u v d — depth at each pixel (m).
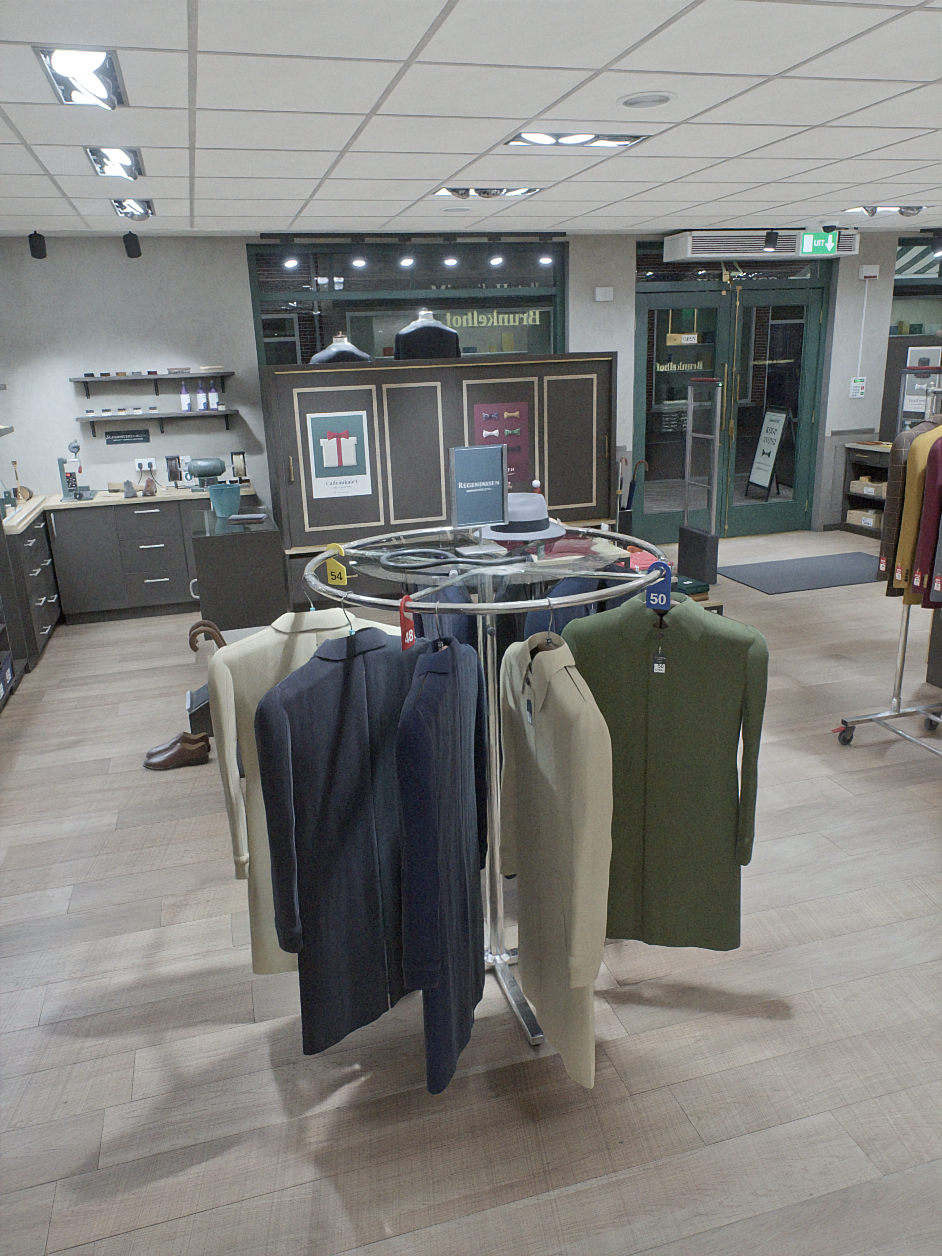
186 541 6.679
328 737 2.087
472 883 2.274
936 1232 1.934
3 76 2.613
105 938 3.019
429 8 2.212
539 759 2.039
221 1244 1.965
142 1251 1.957
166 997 2.727
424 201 5.021
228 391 7.024
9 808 3.935
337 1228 1.989
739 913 2.538
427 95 2.954
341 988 2.275
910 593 3.807
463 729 2.092
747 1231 1.948
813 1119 2.218
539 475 6.950
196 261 6.719
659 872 2.522
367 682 2.143
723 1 2.247
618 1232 1.956
